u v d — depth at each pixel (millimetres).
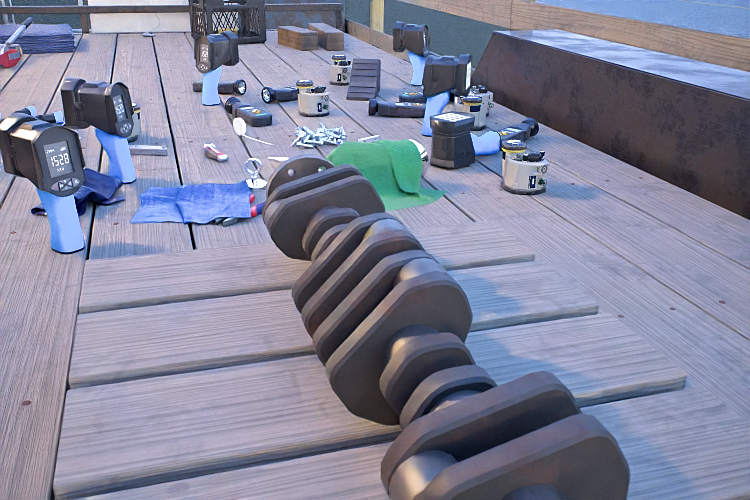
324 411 682
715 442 648
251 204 1587
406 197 1637
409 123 2293
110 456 620
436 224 1490
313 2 6244
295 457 646
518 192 1665
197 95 2654
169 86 2803
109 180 1618
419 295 615
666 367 760
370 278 665
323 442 649
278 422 666
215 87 2485
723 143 1661
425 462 467
